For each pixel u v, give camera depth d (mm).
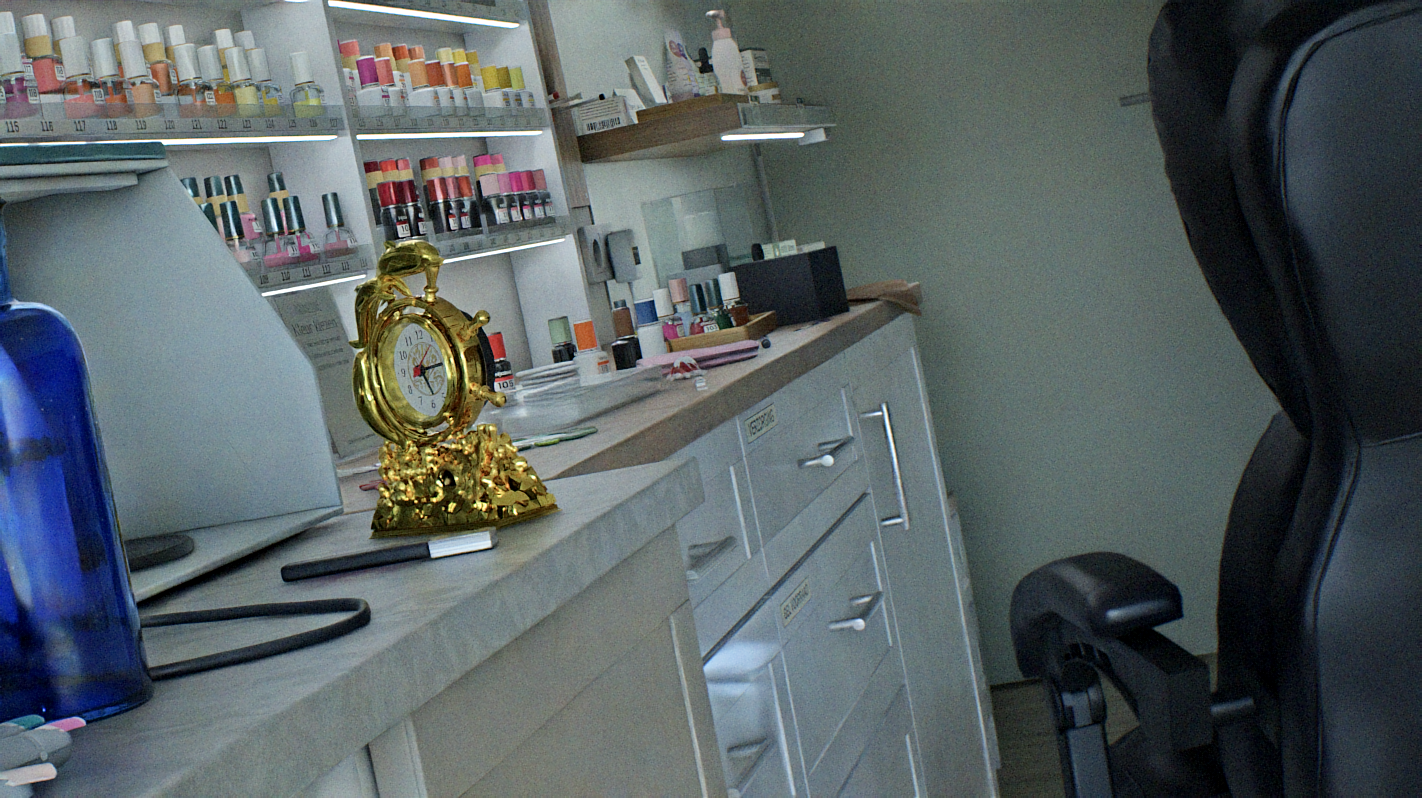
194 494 1523
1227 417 4385
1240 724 1513
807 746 2130
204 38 2269
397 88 2521
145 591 1223
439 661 970
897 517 2702
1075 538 4531
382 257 1311
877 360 2900
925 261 4617
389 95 2487
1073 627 1752
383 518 1331
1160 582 1565
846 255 4684
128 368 1534
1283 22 1321
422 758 981
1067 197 4485
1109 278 4463
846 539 2487
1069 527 4535
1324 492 1372
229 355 1507
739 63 3816
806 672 2196
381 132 2438
